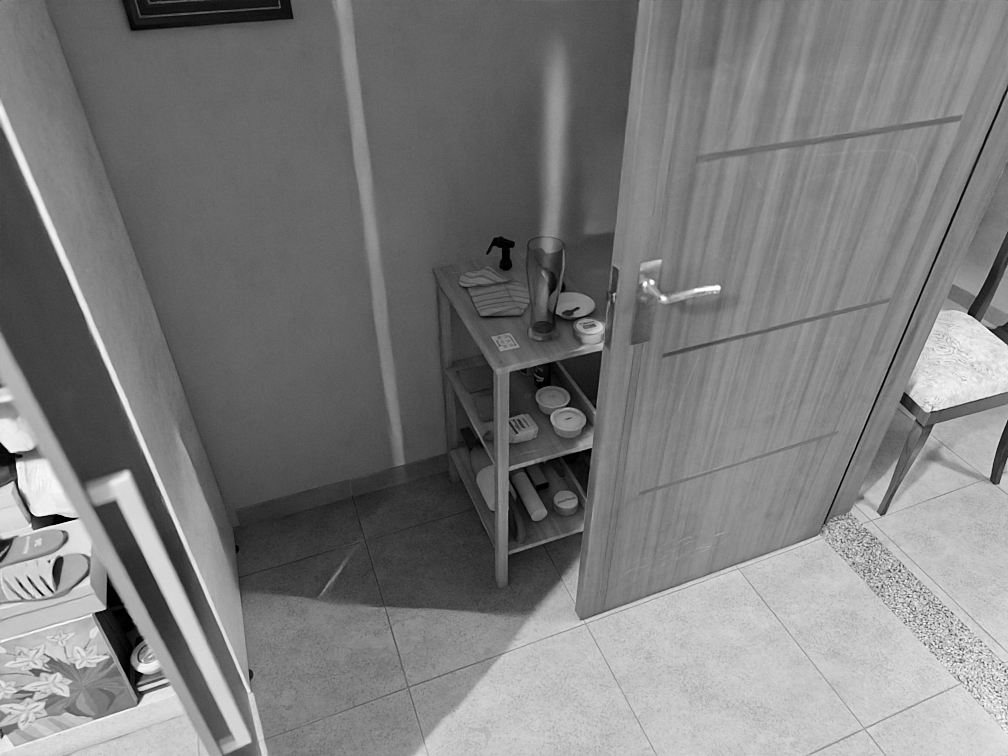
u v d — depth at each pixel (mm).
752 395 1584
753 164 1204
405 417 2144
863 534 2125
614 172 1915
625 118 1832
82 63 1338
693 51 1041
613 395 1412
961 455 2395
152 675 1619
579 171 1873
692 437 1592
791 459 1804
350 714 1689
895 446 2430
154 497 1154
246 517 2128
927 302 1701
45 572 1357
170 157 1488
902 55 1187
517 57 1637
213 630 1392
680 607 1924
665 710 1698
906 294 1579
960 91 1284
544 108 1734
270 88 1482
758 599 1944
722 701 1716
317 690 1737
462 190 1780
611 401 1421
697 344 1417
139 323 1422
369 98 1568
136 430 1196
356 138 1608
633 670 1779
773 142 1193
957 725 1670
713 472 1704
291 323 1818
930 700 1718
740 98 1118
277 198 1620
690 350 1418
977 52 1245
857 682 1755
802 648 1828
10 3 1020
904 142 1306
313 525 2150
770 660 1801
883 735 1652
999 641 1844
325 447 2096
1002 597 1950
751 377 1545
